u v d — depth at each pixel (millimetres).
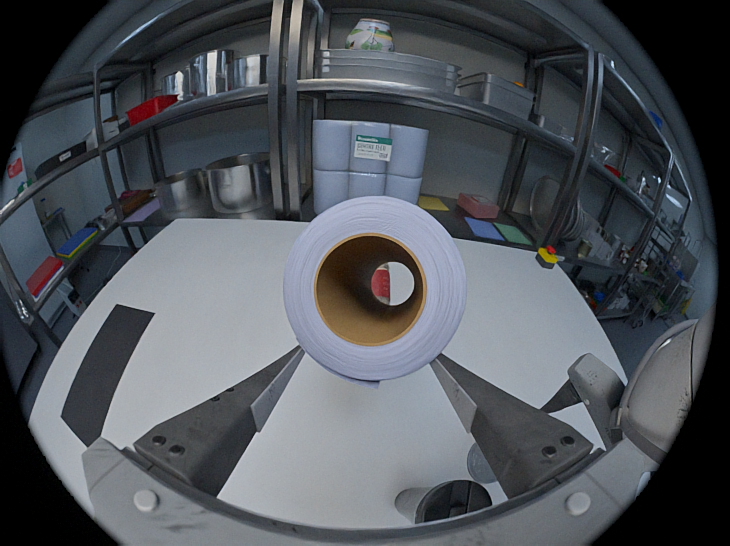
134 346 325
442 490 119
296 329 124
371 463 249
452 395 80
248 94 557
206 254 620
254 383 79
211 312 449
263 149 1173
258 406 67
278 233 735
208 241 679
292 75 524
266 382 82
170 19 296
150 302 438
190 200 987
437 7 484
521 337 438
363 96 947
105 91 561
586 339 408
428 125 1041
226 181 818
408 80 573
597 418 64
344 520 172
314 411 313
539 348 407
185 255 609
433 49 750
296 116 617
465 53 728
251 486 195
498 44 617
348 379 119
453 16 528
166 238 687
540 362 376
